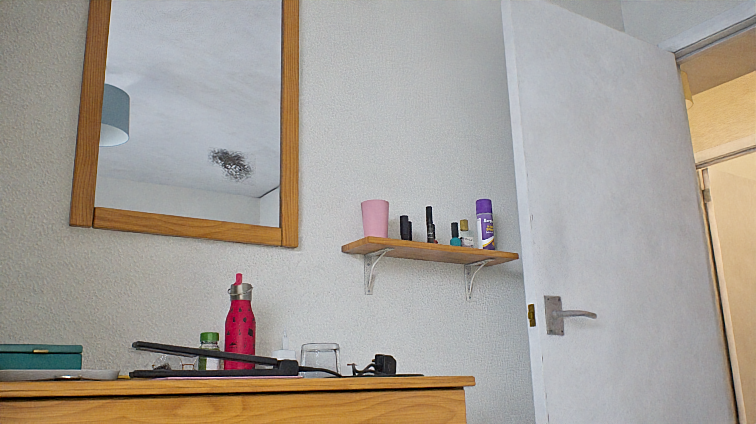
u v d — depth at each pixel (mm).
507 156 2177
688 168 2382
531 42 2058
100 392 941
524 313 2060
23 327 1314
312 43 1854
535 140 1965
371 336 1744
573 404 1806
